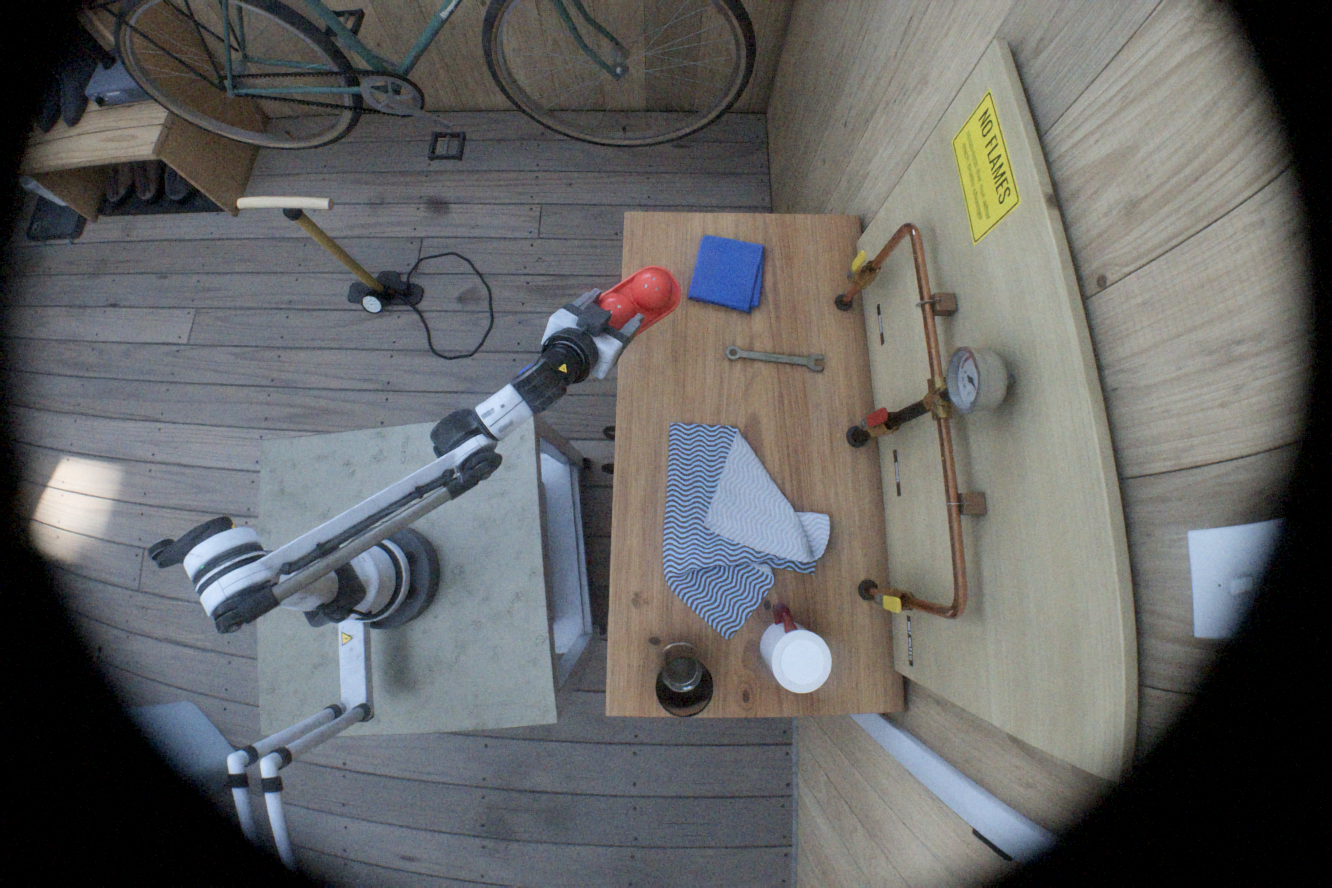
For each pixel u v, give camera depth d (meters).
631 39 1.817
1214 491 0.341
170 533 1.619
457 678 0.839
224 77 1.389
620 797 1.401
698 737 1.454
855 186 1.135
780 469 0.921
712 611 0.848
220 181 1.900
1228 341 0.338
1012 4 0.587
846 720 1.079
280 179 2.054
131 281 1.916
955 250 0.689
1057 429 0.491
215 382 1.788
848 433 0.936
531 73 1.964
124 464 1.689
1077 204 0.501
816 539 0.873
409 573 0.819
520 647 0.856
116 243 1.972
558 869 1.333
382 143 2.102
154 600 1.547
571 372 0.665
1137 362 0.426
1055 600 0.474
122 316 1.869
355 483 0.940
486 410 0.613
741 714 0.799
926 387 0.763
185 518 1.637
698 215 1.080
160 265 1.937
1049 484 0.498
